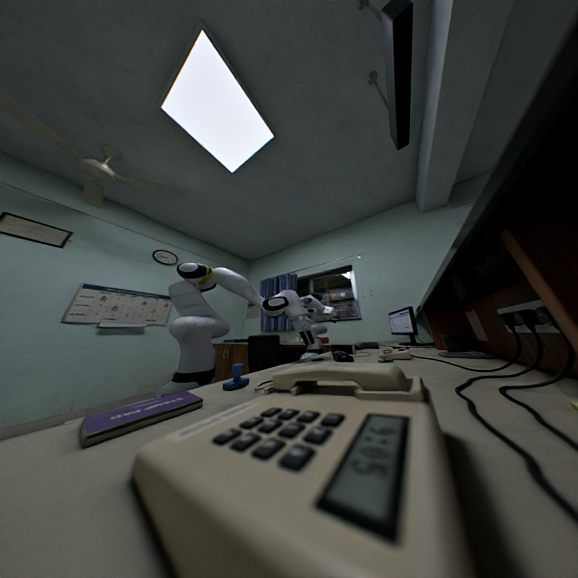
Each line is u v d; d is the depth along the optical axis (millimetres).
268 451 94
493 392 266
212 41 864
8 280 1253
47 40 865
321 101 1120
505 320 393
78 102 1094
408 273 1764
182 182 1680
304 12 808
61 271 1467
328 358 670
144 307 1878
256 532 56
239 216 2181
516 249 173
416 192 1842
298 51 919
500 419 187
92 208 1727
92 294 1577
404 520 52
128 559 77
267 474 80
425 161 1368
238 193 1828
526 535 82
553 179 122
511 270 312
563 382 305
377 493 61
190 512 73
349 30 859
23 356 1232
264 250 3078
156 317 1948
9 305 1234
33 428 1194
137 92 1056
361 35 875
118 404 1552
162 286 2086
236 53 920
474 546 78
